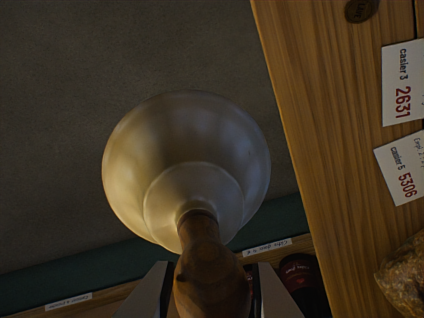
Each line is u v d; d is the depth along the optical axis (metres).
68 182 2.037
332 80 0.742
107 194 0.386
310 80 0.738
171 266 0.263
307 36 0.702
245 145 0.373
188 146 0.349
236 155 0.363
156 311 0.227
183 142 0.352
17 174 1.992
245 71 1.867
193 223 0.308
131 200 0.369
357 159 0.822
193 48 1.799
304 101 0.755
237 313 0.245
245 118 0.378
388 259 0.926
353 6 0.684
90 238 2.200
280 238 2.093
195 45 1.794
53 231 2.158
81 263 2.205
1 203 2.055
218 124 0.368
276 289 0.241
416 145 0.816
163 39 1.770
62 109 1.868
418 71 0.746
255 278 0.253
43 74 1.790
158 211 0.336
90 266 2.189
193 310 0.248
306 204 0.860
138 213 0.369
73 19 1.701
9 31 1.699
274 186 2.160
